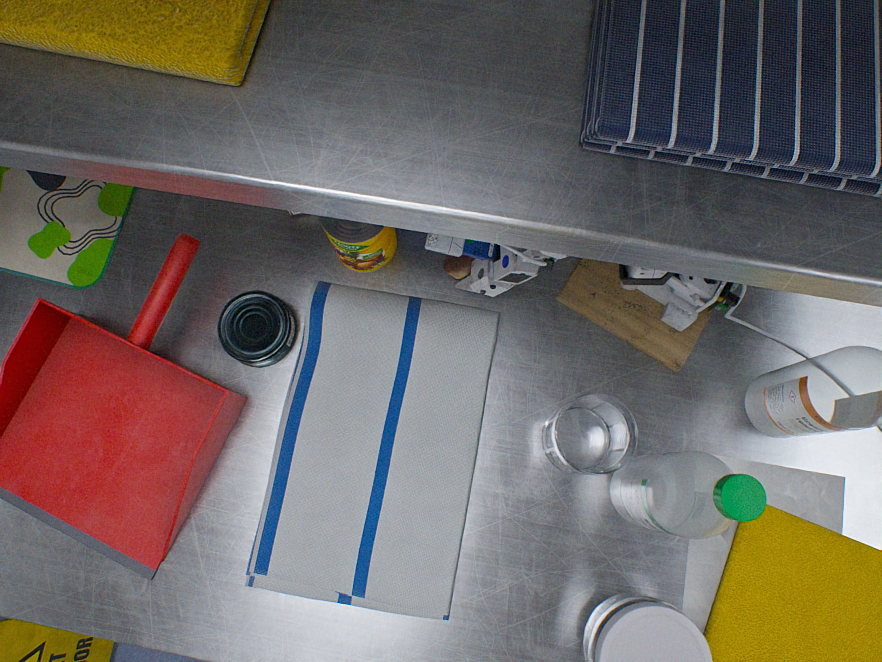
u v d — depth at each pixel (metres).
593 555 0.714
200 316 0.780
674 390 0.753
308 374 0.755
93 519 0.726
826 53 0.327
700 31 0.330
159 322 0.717
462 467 0.733
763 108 0.320
